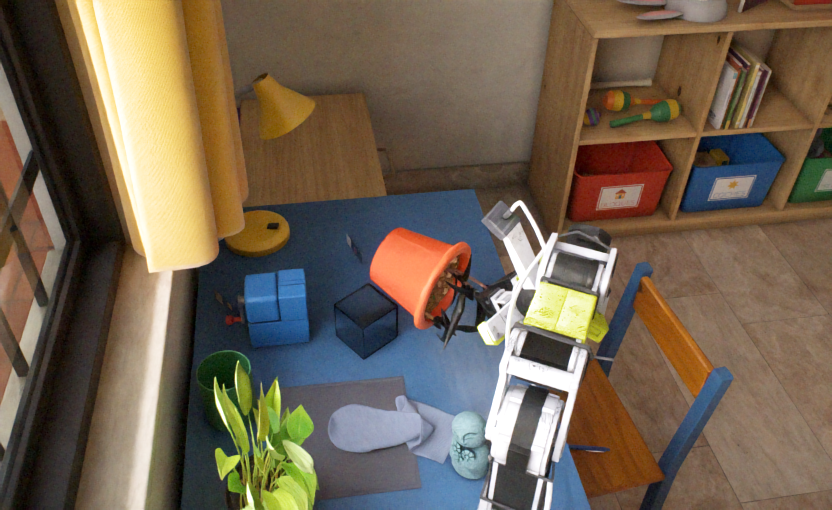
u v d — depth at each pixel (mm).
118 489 840
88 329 977
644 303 1590
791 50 2519
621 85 2570
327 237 1518
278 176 2112
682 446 1487
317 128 2306
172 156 921
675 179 2546
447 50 2467
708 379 1403
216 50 927
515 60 2532
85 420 882
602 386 1708
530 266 938
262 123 1304
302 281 1252
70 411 880
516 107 2653
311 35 2358
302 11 2303
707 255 2584
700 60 2323
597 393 1692
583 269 868
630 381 2158
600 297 864
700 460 1965
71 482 816
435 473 1117
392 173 2144
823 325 2346
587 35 2142
